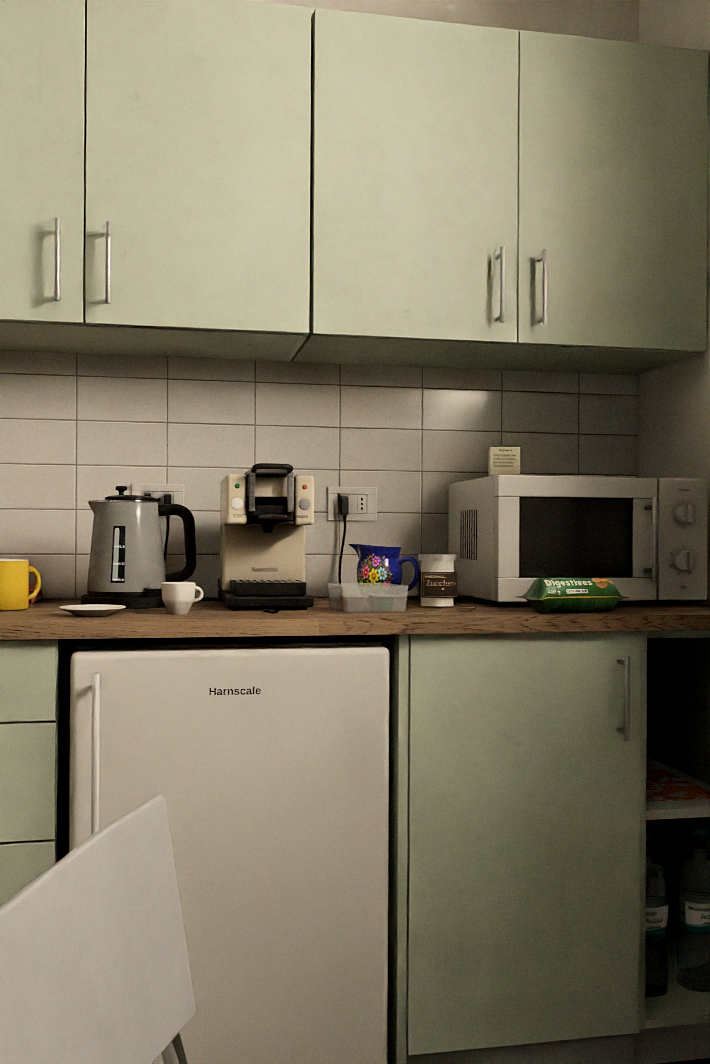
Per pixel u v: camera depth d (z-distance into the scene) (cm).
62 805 177.3
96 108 191.0
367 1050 174.6
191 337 203.0
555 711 182.6
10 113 187.9
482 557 207.3
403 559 211.6
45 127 189.2
